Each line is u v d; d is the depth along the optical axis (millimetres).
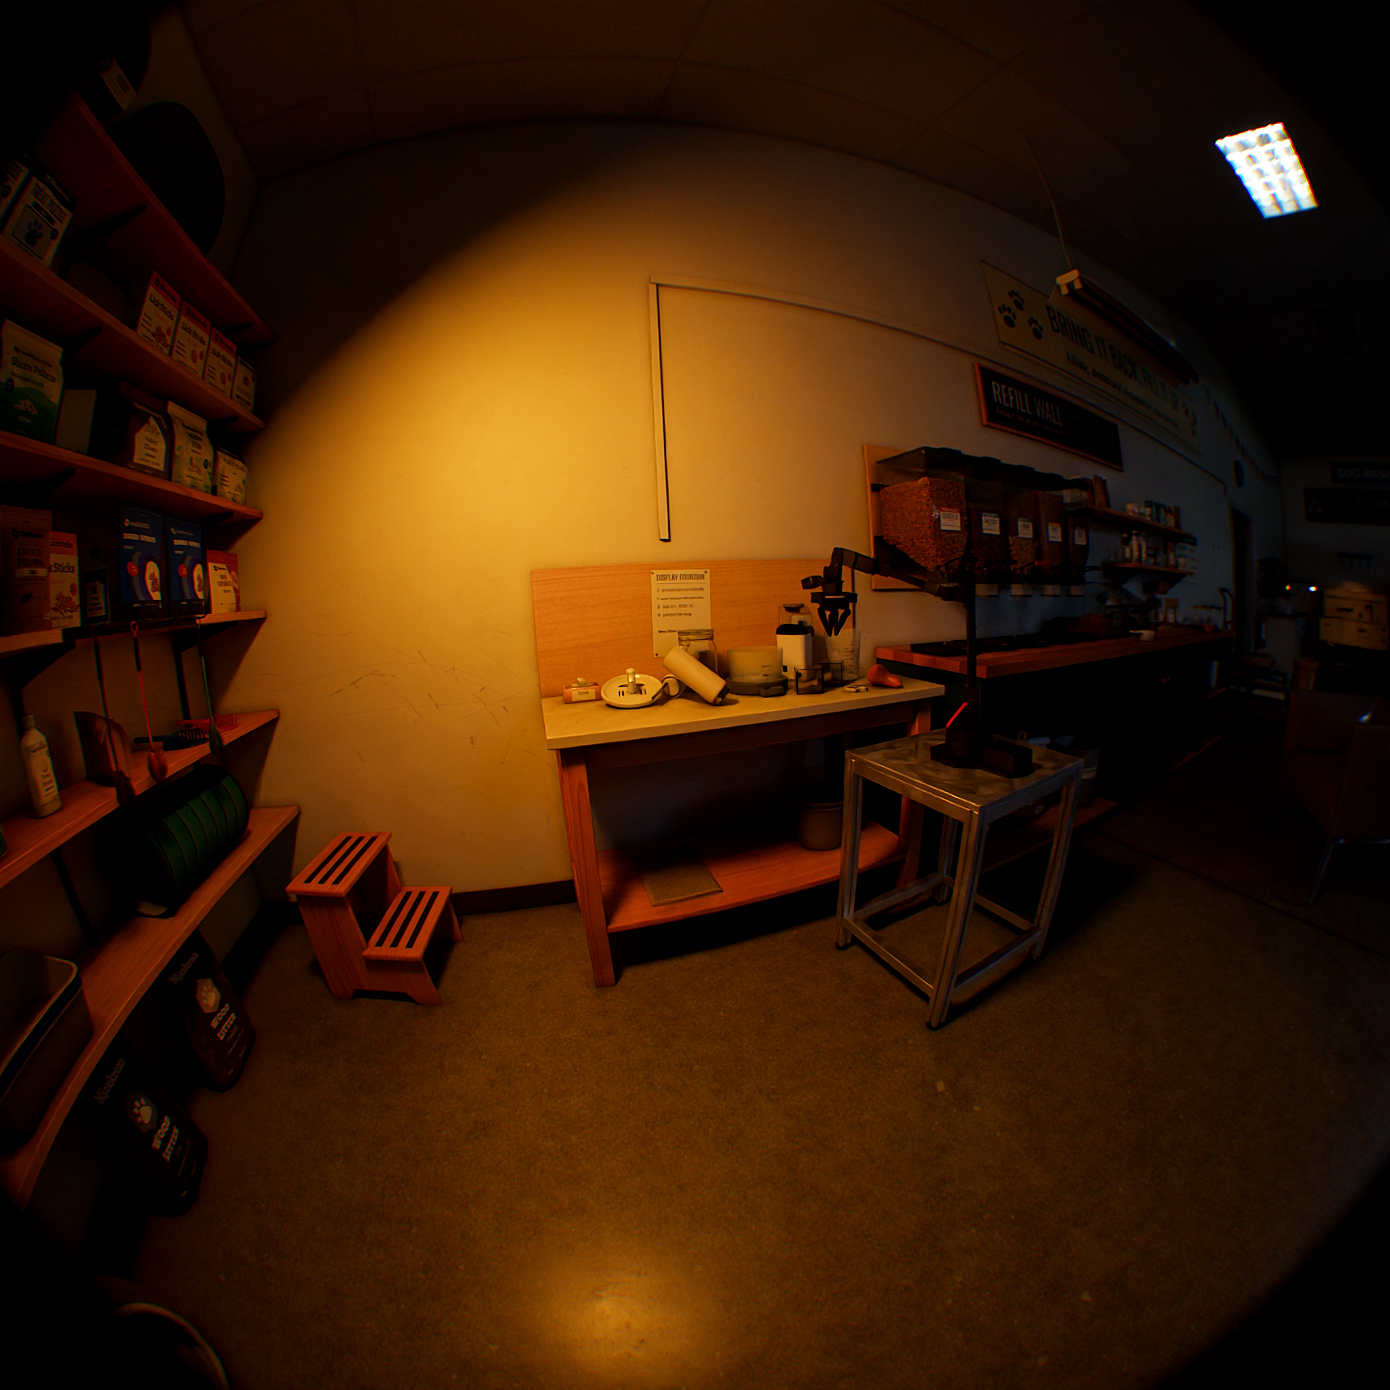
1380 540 2619
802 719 1454
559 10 693
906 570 2062
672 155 1510
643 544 1756
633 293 1596
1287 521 4460
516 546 1634
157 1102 433
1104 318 1532
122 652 876
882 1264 478
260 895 1469
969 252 1996
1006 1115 750
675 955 1533
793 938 1578
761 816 2045
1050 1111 713
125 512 690
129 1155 259
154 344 622
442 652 1611
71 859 565
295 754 1491
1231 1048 594
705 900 1485
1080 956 1192
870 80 1140
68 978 344
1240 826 1541
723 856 1752
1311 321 1583
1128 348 1727
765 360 1779
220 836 1015
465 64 853
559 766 1693
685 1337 370
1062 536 1951
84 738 655
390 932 1286
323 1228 451
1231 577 3504
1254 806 1651
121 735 671
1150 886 1403
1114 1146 541
